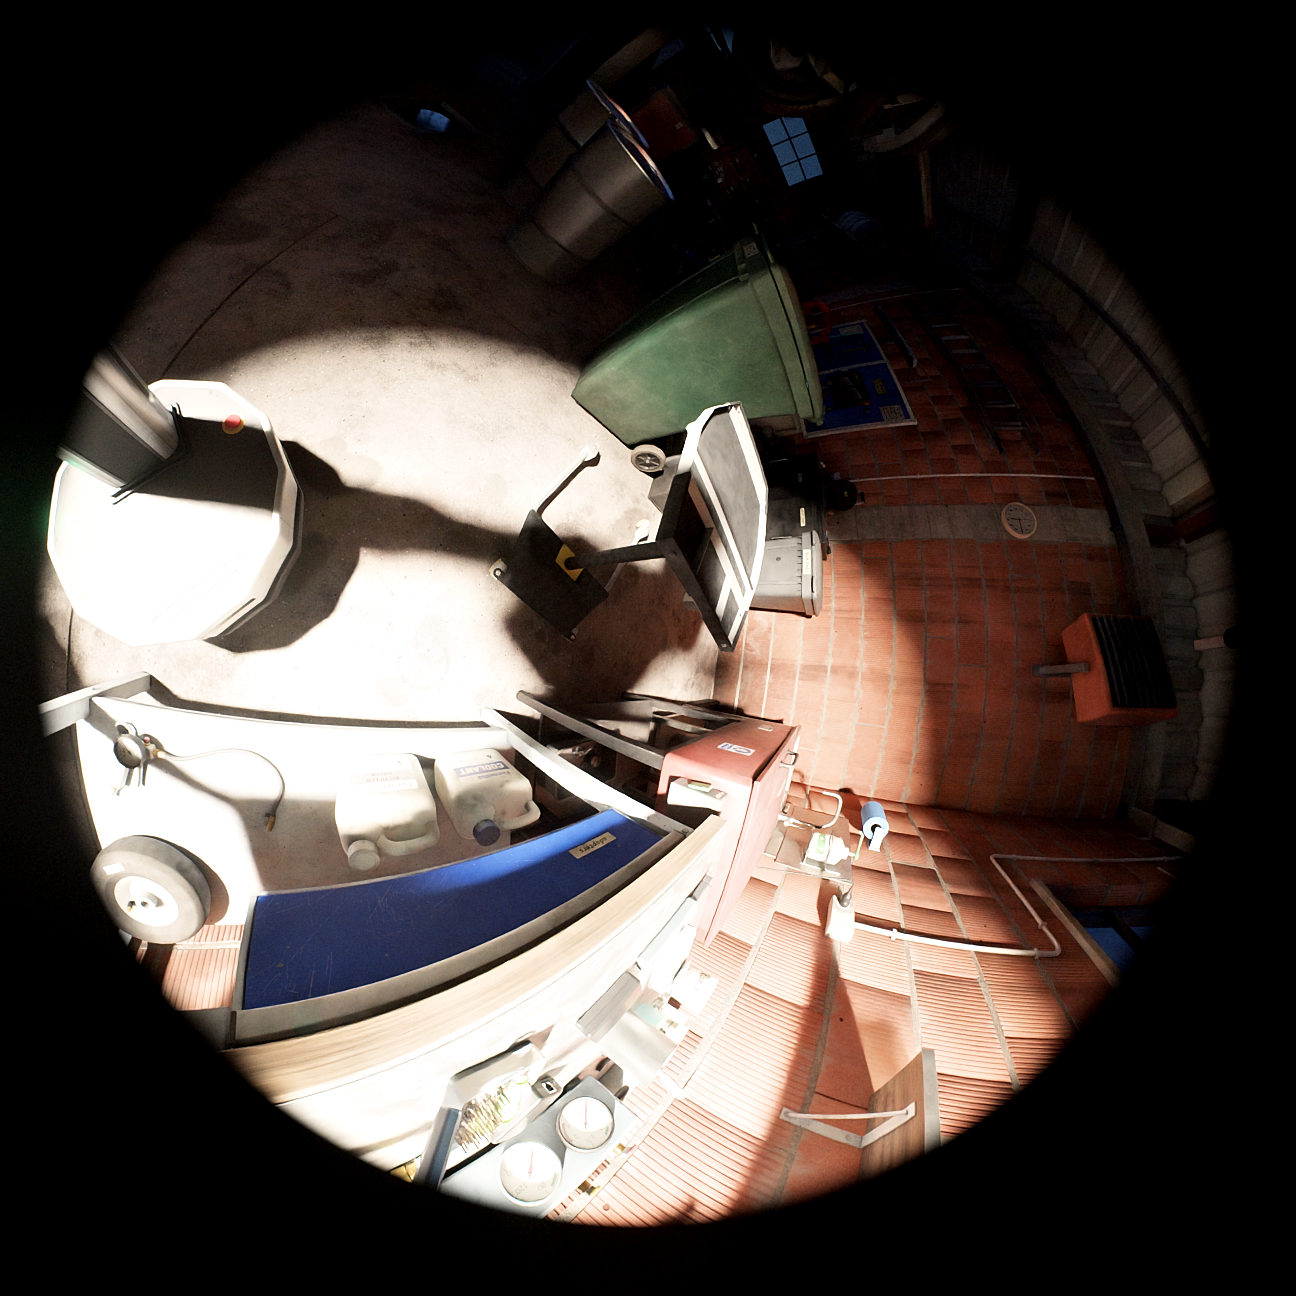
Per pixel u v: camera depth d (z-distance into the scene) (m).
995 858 0.492
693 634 2.107
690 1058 0.178
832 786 1.641
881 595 1.691
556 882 0.239
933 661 1.373
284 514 0.281
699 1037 0.226
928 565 1.471
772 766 0.514
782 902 0.658
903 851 0.796
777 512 1.992
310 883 0.245
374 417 0.507
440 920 0.141
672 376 0.869
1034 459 0.820
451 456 0.728
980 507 1.181
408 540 0.663
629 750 0.625
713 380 0.848
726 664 2.418
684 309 0.605
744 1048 0.187
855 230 1.200
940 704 1.285
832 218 1.410
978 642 1.167
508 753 0.730
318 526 0.451
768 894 0.709
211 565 0.168
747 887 0.758
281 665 0.389
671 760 0.543
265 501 0.237
